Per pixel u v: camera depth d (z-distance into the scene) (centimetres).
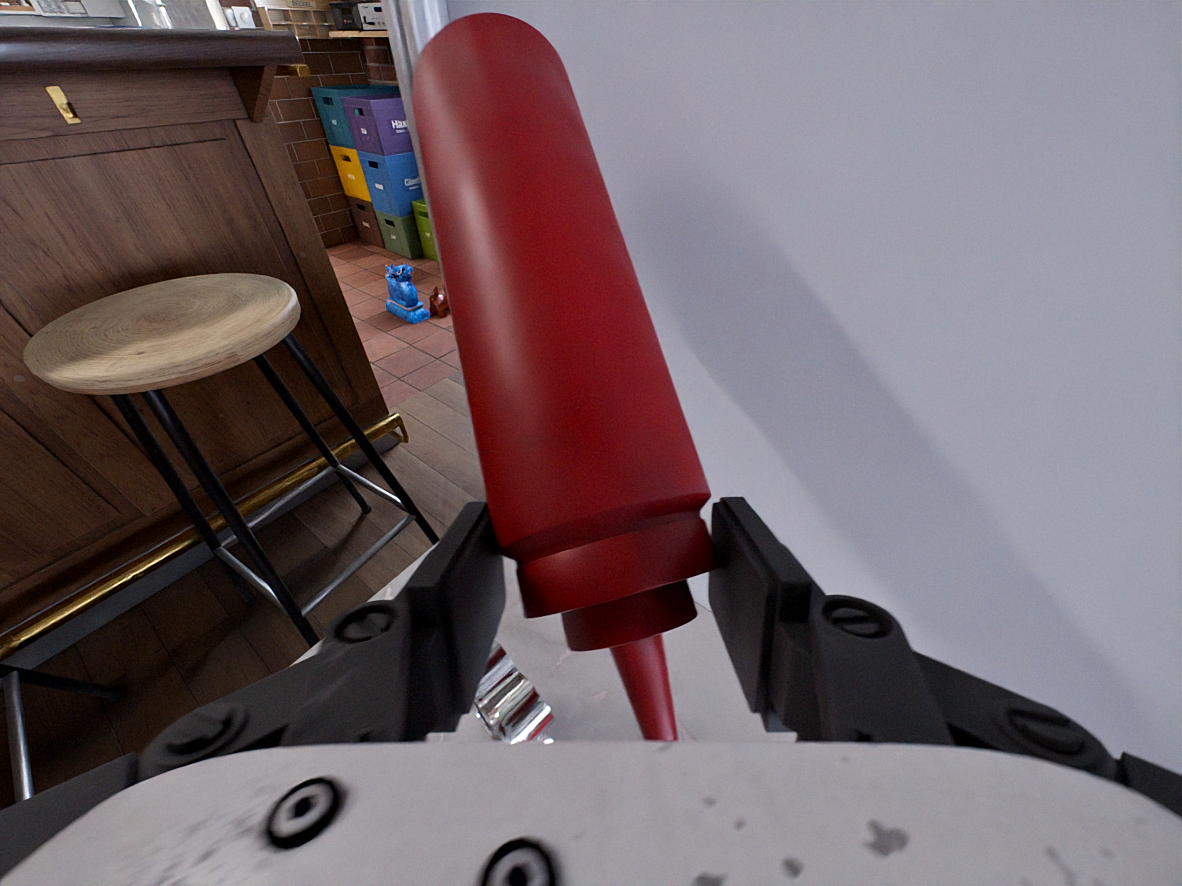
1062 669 18.4
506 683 20.7
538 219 10.5
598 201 11.7
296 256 110.8
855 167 13.6
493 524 10.2
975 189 12.3
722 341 19.6
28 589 96.8
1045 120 10.9
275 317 66.4
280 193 102.9
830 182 14.1
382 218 289.1
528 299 9.9
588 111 17.6
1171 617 15.0
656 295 20.3
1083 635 17.1
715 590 10.9
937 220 13.1
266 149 97.6
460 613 8.2
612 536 8.7
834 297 15.9
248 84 86.4
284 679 6.6
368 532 131.9
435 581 7.6
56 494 94.4
